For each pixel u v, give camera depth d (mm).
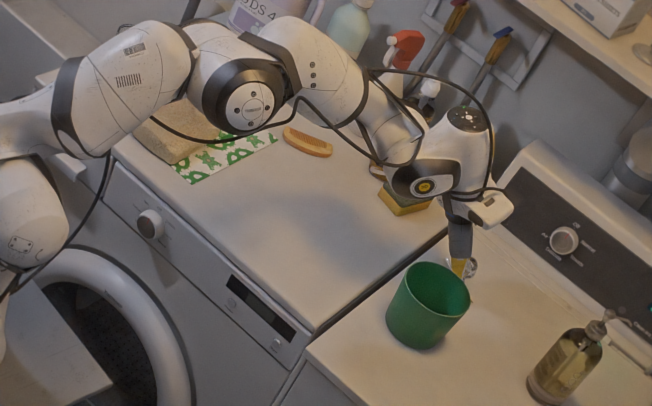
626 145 2051
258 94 1314
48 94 1296
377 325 1723
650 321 1930
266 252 1745
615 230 1932
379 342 1696
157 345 1857
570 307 1963
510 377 1759
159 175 1779
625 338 1961
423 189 1615
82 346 1619
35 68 2072
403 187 1612
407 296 1666
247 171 1879
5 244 1248
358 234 1874
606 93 2044
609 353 1909
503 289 1923
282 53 1371
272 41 1389
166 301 1863
